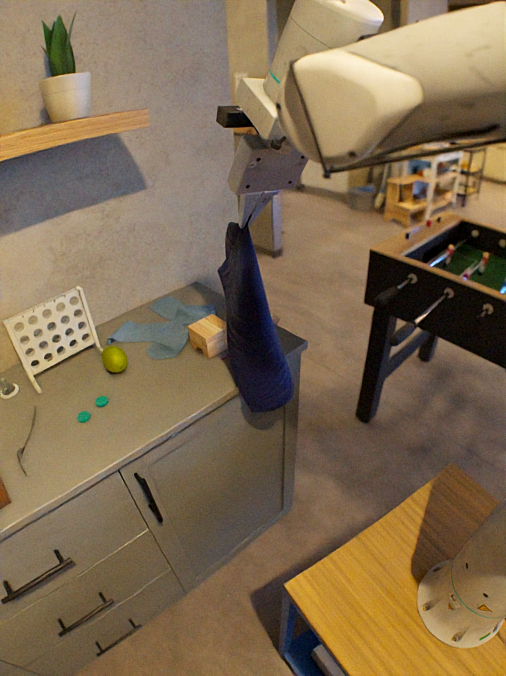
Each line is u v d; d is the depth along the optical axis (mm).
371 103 253
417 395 2004
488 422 1797
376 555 609
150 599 1015
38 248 861
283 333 991
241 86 436
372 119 261
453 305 1235
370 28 325
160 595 1045
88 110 675
